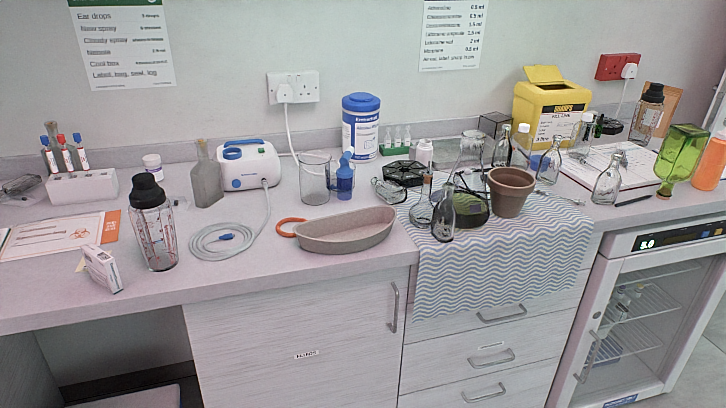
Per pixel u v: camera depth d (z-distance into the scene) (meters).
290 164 1.392
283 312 1.049
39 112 1.230
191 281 0.933
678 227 1.296
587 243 1.185
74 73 1.209
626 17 1.604
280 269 0.972
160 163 1.368
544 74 1.530
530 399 1.541
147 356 1.725
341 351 1.166
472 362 1.317
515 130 1.563
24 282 0.918
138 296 0.893
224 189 1.231
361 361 1.206
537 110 1.440
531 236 1.115
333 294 1.066
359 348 1.180
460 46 1.477
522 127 1.334
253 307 1.017
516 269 1.145
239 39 1.283
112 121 1.292
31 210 1.141
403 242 1.065
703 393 1.815
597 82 1.703
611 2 1.558
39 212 1.135
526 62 1.577
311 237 1.058
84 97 1.243
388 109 1.516
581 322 1.411
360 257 1.013
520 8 1.476
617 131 1.655
